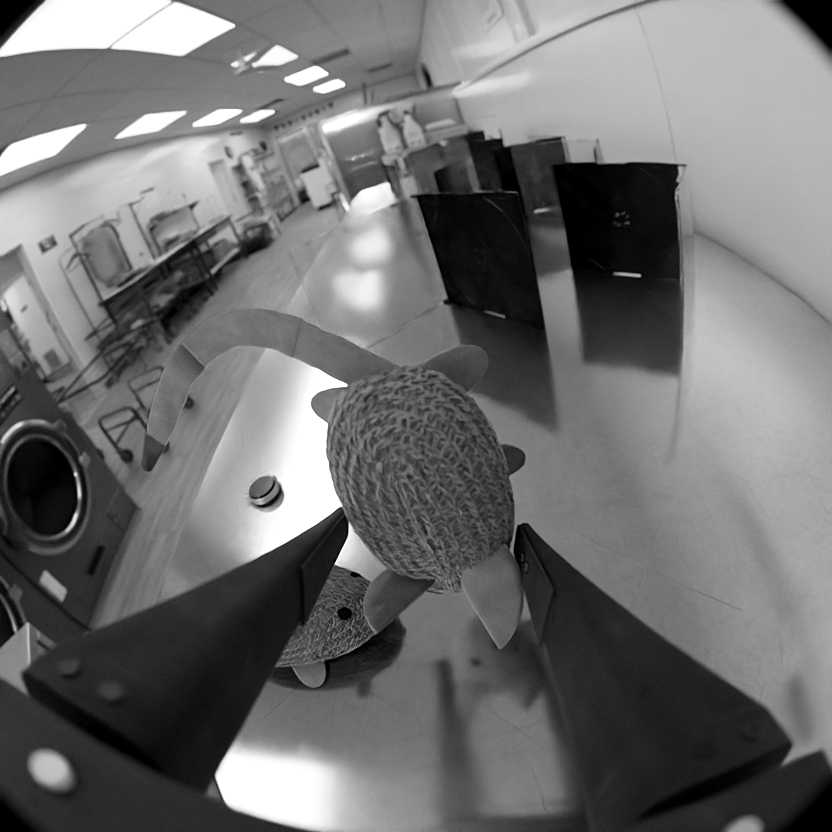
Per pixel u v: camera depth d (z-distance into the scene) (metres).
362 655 0.195
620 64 0.435
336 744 0.159
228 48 2.807
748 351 0.266
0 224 2.431
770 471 0.188
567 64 0.608
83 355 3.734
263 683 0.078
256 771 0.151
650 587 0.174
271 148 10.524
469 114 1.992
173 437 2.625
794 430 0.199
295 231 7.362
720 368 0.264
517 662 0.170
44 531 1.833
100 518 1.778
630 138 0.540
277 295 4.280
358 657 0.195
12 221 2.600
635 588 0.177
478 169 0.897
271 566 0.100
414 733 0.156
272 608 0.086
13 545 1.189
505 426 0.293
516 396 0.313
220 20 2.029
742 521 0.176
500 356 0.359
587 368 0.313
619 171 0.338
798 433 0.196
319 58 4.716
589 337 0.342
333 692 0.182
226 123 7.058
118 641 0.055
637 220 0.362
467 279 0.420
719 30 0.193
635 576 0.182
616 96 0.507
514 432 0.285
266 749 0.161
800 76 0.132
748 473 0.195
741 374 0.252
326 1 2.470
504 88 1.122
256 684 0.074
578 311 0.379
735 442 0.214
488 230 0.351
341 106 9.867
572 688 0.073
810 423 0.196
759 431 0.211
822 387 0.209
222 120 6.514
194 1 1.487
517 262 0.347
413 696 0.171
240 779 0.147
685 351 0.291
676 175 0.303
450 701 0.165
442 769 0.139
